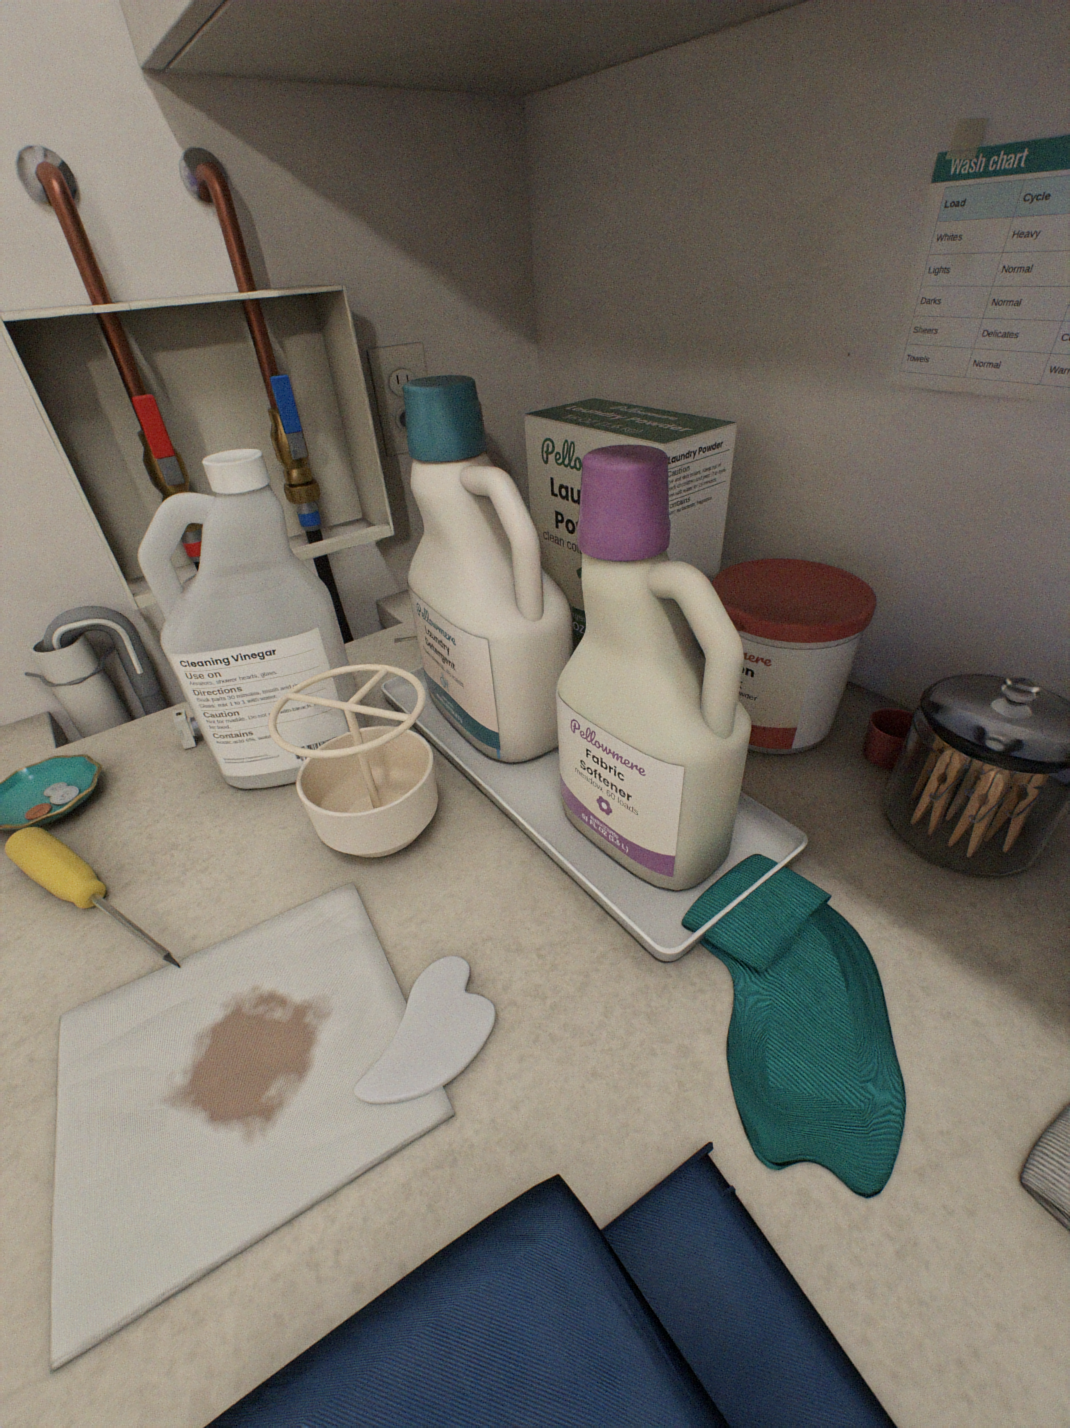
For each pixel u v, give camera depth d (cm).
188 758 59.5
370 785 48.0
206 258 59.0
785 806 50.5
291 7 40.2
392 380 73.0
